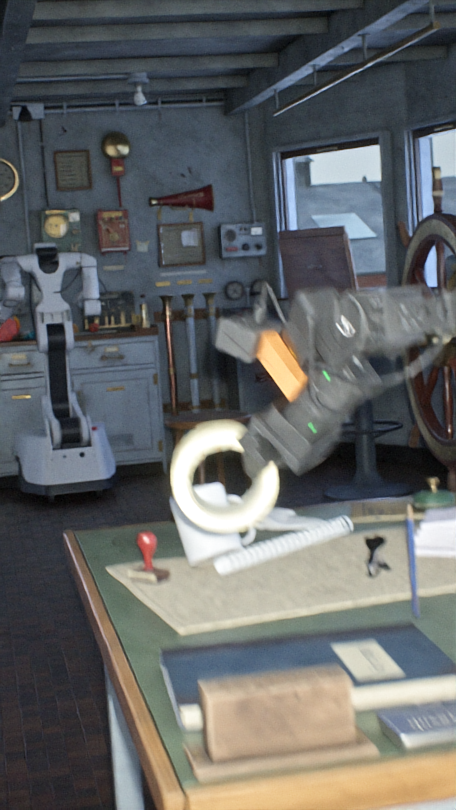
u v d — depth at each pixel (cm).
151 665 149.8
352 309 131.8
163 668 147.7
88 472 763.2
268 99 869.4
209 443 145.2
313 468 824.5
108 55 686.5
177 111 864.7
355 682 132.0
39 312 794.3
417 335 132.0
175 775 117.7
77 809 329.0
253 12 555.7
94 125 855.4
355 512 226.2
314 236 691.8
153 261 870.3
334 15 607.2
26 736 383.1
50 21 583.3
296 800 114.9
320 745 119.0
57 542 653.2
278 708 117.9
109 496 774.3
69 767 356.9
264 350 143.9
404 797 116.8
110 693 224.7
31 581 574.5
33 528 693.3
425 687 131.8
